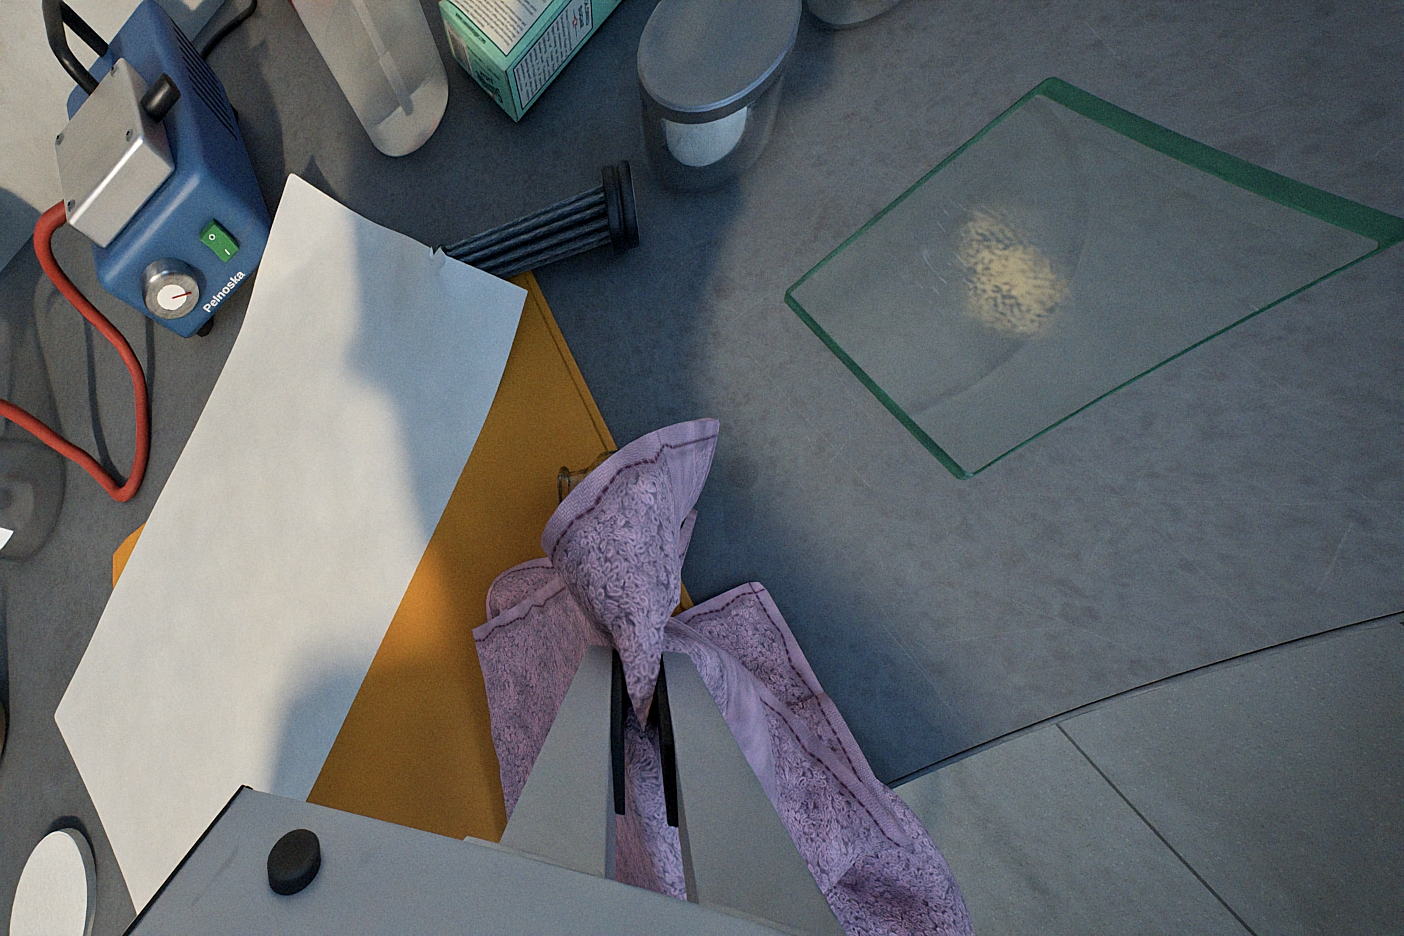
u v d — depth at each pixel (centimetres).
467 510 33.7
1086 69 25.8
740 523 27.3
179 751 39.6
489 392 34.5
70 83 58.4
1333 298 21.9
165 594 43.7
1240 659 20.8
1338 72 23.2
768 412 27.8
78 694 45.9
